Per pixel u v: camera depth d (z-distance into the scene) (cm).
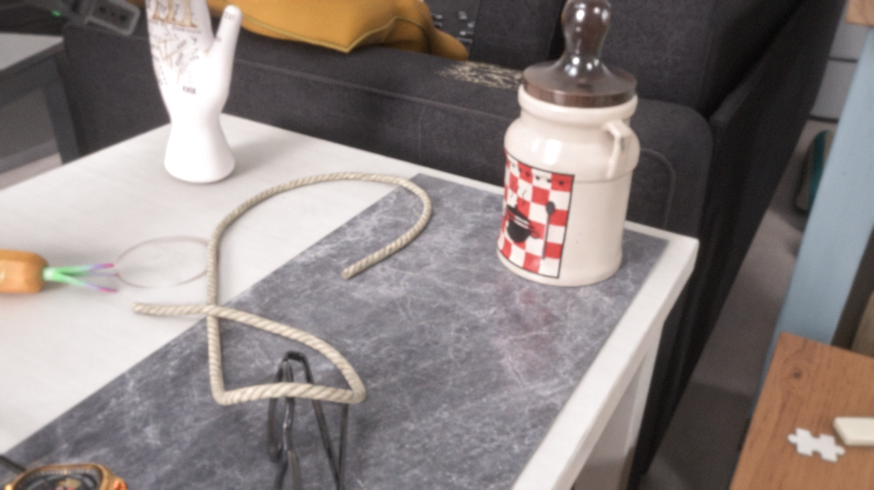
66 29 109.3
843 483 56.0
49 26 250.2
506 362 46.6
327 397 38.2
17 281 50.8
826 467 57.3
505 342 48.3
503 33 91.1
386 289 53.4
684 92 82.9
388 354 47.1
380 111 85.6
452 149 82.5
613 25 82.8
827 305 77.3
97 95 111.5
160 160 72.4
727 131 82.1
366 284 53.9
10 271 50.7
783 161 178.5
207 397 43.3
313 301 51.9
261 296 52.3
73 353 47.0
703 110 84.9
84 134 127.1
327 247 58.2
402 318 50.4
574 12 47.8
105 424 41.3
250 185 68.0
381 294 52.8
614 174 49.9
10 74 107.9
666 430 116.0
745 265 169.3
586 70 49.3
